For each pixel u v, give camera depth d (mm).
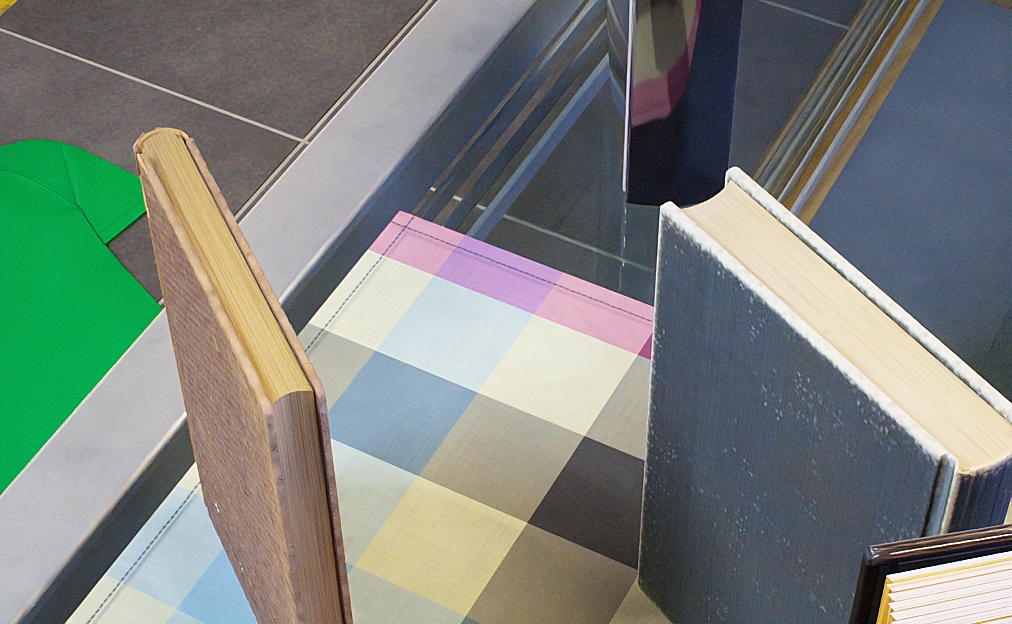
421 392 815
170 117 2375
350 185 900
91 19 2505
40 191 2287
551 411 807
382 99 940
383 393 814
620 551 759
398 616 740
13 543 765
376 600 745
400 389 816
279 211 889
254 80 2419
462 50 964
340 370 823
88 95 2405
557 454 792
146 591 748
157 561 758
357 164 909
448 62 958
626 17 837
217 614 741
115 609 743
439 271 861
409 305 848
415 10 2509
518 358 827
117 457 794
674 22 812
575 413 806
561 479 783
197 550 761
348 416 806
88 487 783
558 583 750
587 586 749
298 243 875
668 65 829
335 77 2421
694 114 849
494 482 783
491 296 851
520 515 772
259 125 2366
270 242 875
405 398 812
